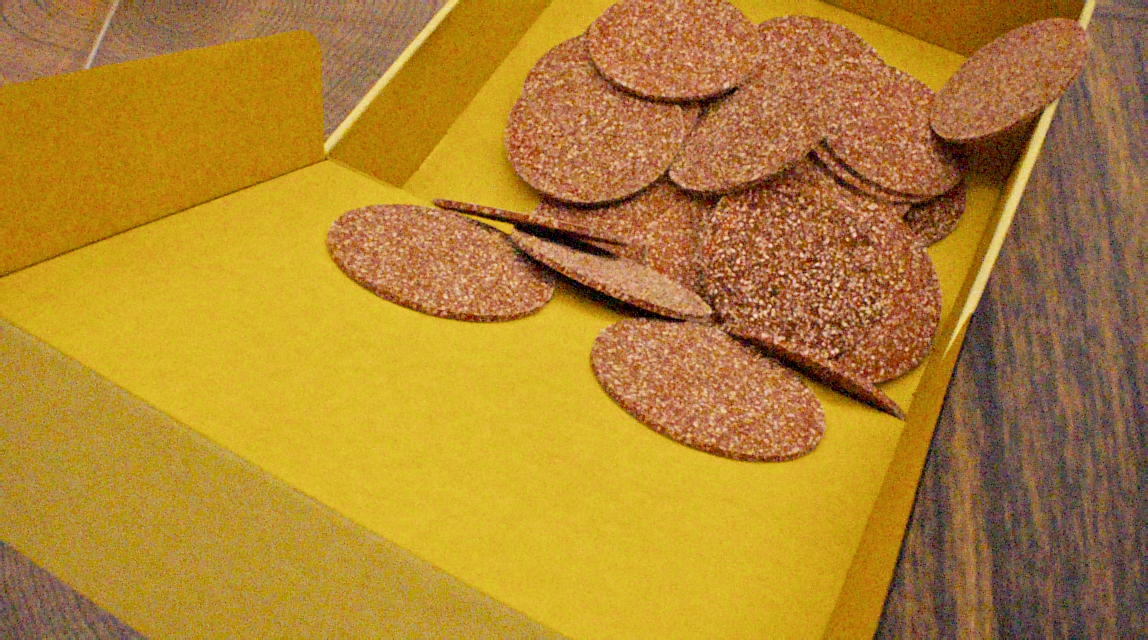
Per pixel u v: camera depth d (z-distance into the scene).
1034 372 0.610
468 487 0.377
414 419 0.403
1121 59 0.730
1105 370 0.611
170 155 0.467
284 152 0.543
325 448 0.373
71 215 0.425
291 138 0.544
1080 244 0.654
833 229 0.611
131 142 0.443
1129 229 0.659
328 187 0.550
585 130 0.661
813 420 0.475
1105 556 0.556
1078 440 0.589
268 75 0.511
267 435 0.370
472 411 0.417
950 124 0.651
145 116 0.446
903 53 0.727
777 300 0.593
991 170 0.678
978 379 0.608
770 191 0.610
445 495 0.370
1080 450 0.586
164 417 0.241
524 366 0.456
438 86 0.659
